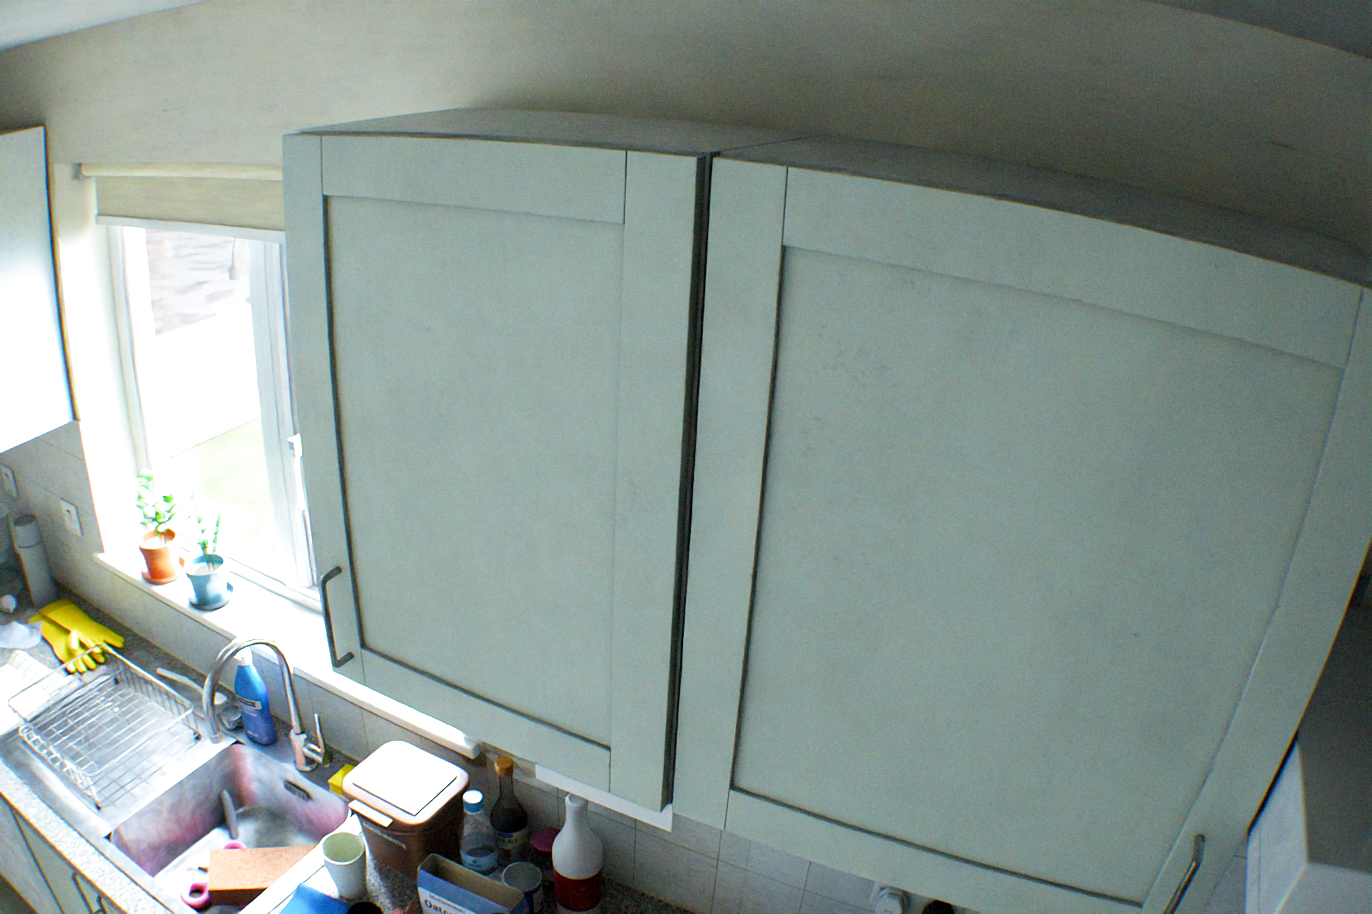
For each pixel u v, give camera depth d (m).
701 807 1.034
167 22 1.446
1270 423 0.639
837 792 0.950
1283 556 0.665
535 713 1.098
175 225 1.743
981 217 0.691
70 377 1.968
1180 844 0.780
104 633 2.109
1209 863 0.771
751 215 0.776
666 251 0.813
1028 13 0.884
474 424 0.986
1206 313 0.633
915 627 0.846
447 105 1.246
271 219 1.615
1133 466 0.706
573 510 0.965
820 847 0.978
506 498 1.000
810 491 0.848
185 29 1.430
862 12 0.965
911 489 0.803
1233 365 0.641
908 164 0.810
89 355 1.980
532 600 1.034
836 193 0.737
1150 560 0.723
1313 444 0.626
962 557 0.802
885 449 0.802
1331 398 0.608
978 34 0.917
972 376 0.745
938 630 0.836
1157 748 0.771
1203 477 0.680
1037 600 0.782
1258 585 0.682
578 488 0.952
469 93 1.224
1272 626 0.679
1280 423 0.635
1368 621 0.871
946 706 0.858
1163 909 0.810
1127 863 0.822
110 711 1.900
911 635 0.850
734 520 0.885
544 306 0.897
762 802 0.991
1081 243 0.662
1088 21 0.857
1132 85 0.861
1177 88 0.839
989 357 0.733
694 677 0.971
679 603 0.955
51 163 1.755
